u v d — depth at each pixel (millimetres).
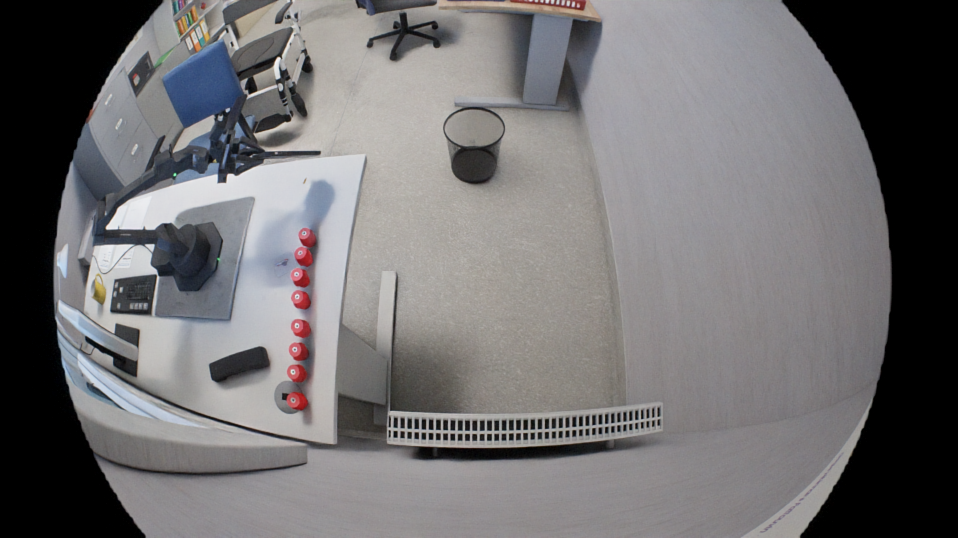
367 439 1243
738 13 411
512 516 256
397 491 352
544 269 1624
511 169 1813
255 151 741
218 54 1017
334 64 2191
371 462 589
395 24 2273
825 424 214
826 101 248
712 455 378
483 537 199
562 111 1977
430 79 2077
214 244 834
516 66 2134
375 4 1783
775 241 538
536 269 1624
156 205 926
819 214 380
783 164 473
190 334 766
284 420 705
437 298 1577
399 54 2198
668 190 1027
